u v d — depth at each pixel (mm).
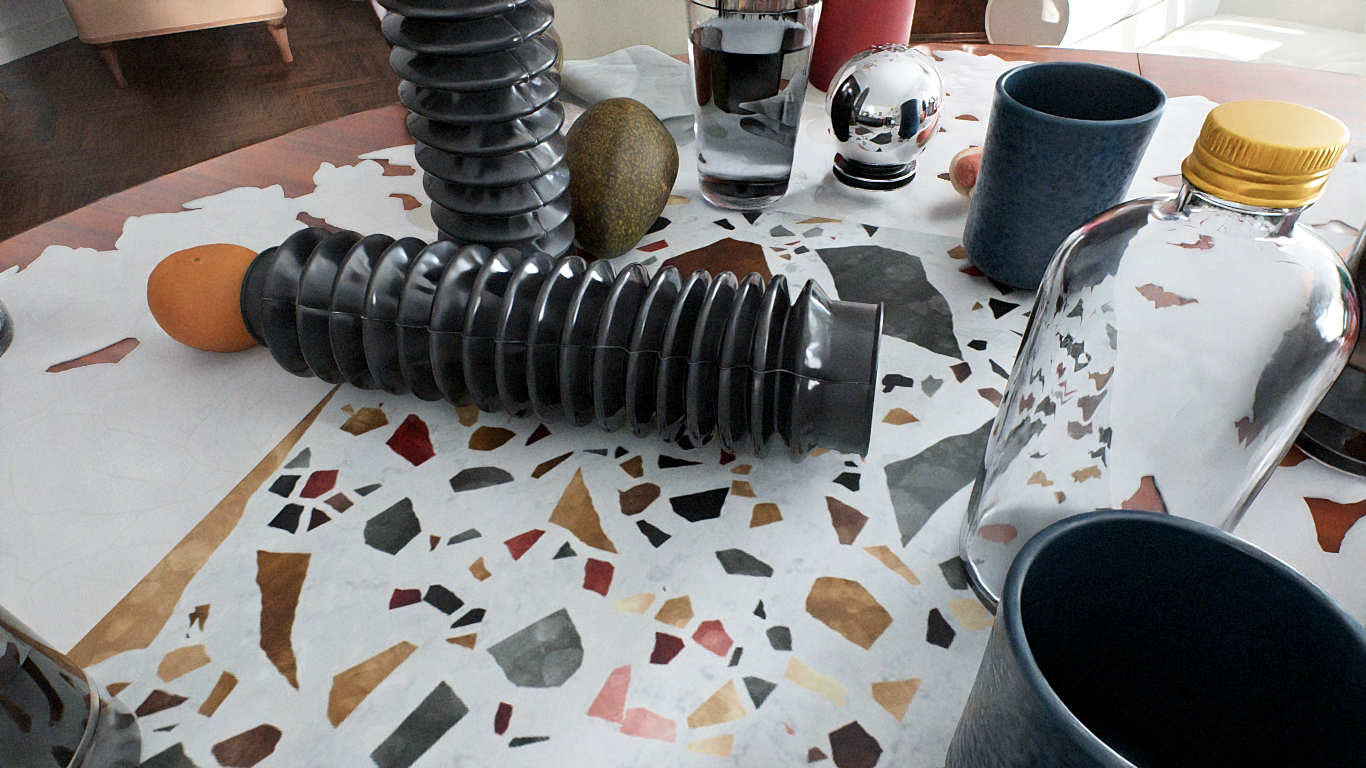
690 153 611
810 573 330
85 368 434
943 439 385
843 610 318
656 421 347
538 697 293
